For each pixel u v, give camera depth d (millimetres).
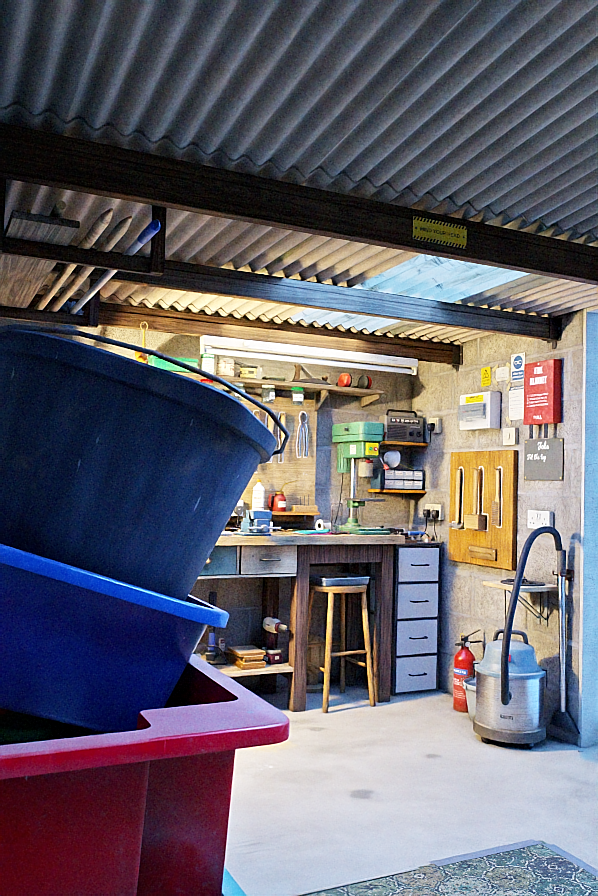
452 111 1933
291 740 3507
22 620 650
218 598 4276
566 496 3662
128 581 697
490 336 4208
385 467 4308
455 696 4049
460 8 1562
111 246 2005
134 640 688
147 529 694
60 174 1943
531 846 2519
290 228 2245
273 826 2625
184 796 616
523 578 3728
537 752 3440
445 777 3112
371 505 4707
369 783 3027
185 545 734
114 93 1826
